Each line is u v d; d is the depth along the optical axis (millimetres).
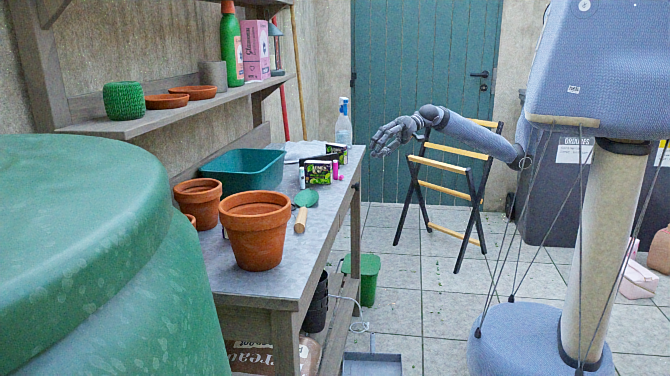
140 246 254
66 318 198
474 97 3132
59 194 267
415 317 2158
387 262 2684
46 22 737
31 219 232
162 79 1135
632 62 1162
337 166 1456
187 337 276
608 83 1198
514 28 2952
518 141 1820
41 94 770
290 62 2544
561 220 2750
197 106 1019
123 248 236
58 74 789
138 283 265
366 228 3158
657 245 2458
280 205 962
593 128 1264
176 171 1343
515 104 3115
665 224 2645
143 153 377
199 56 1454
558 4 1268
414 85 3176
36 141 408
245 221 840
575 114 1274
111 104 836
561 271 2540
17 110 777
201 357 296
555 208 2727
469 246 2865
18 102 779
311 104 3128
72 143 403
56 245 209
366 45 3140
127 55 1082
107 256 222
